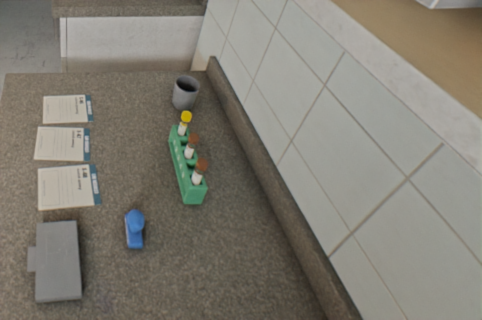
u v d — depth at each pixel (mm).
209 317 530
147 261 589
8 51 2178
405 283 426
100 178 713
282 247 609
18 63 2085
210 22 983
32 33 2336
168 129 814
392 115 436
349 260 508
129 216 593
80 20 1023
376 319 466
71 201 672
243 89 800
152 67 1138
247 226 636
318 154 563
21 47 2212
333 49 528
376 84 457
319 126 560
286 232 621
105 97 898
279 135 665
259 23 731
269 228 634
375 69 174
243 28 798
